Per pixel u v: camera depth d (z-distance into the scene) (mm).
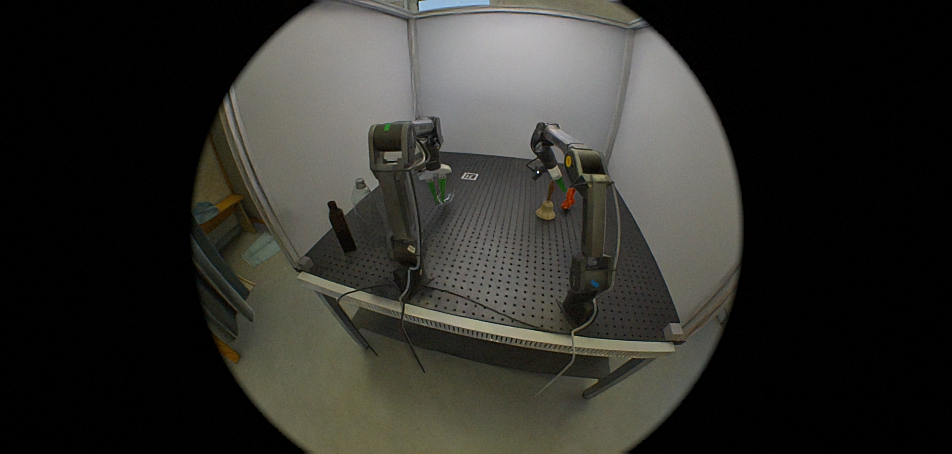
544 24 910
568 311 546
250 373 878
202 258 709
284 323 1192
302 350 1069
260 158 501
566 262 703
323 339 1144
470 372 1044
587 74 1018
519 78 1135
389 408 883
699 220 476
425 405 908
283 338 1108
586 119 1175
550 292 613
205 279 816
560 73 1058
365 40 771
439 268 691
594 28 846
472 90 1240
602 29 835
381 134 404
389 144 412
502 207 961
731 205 348
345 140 844
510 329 531
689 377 831
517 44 1017
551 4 1316
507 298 602
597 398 881
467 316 560
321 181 764
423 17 997
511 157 1442
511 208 956
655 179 738
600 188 445
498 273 674
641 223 828
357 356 1085
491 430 815
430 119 618
